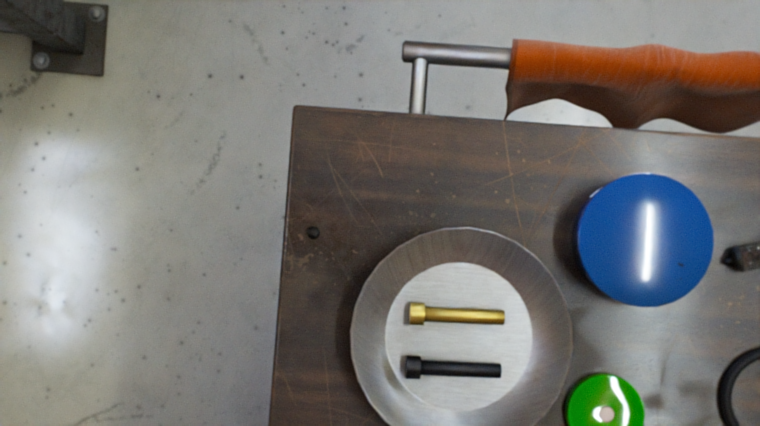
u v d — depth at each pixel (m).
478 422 0.689
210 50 1.684
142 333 1.667
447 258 0.698
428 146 0.714
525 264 0.685
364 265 0.711
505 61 0.766
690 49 1.687
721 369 0.709
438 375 0.690
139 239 1.673
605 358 0.709
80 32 1.650
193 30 1.685
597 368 0.709
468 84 1.684
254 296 1.670
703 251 0.674
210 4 1.687
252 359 1.666
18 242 1.672
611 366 0.709
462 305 0.699
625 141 0.715
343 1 1.688
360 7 1.688
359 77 1.684
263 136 1.679
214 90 1.682
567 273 0.711
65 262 1.671
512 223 0.713
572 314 0.710
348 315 0.710
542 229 0.712
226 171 1.677
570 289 0.711
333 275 0.711
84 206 1.674
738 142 0.715
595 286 0.696
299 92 1.682
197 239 1.673
